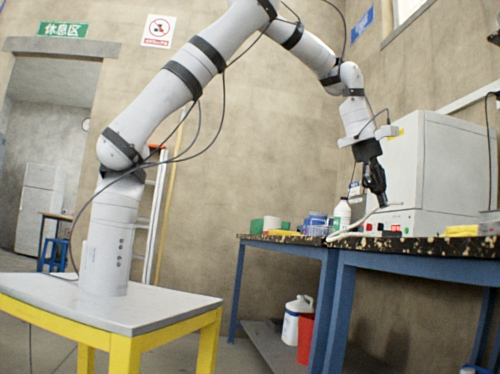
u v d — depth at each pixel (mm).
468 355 1353
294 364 1881
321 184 3299
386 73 2592
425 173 1309
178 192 3131
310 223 2333
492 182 1352
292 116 3338
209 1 3371
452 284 1605
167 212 3053
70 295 665
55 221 6160
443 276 606
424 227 1284
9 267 4343
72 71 5054
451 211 1308
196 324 772
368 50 2940
